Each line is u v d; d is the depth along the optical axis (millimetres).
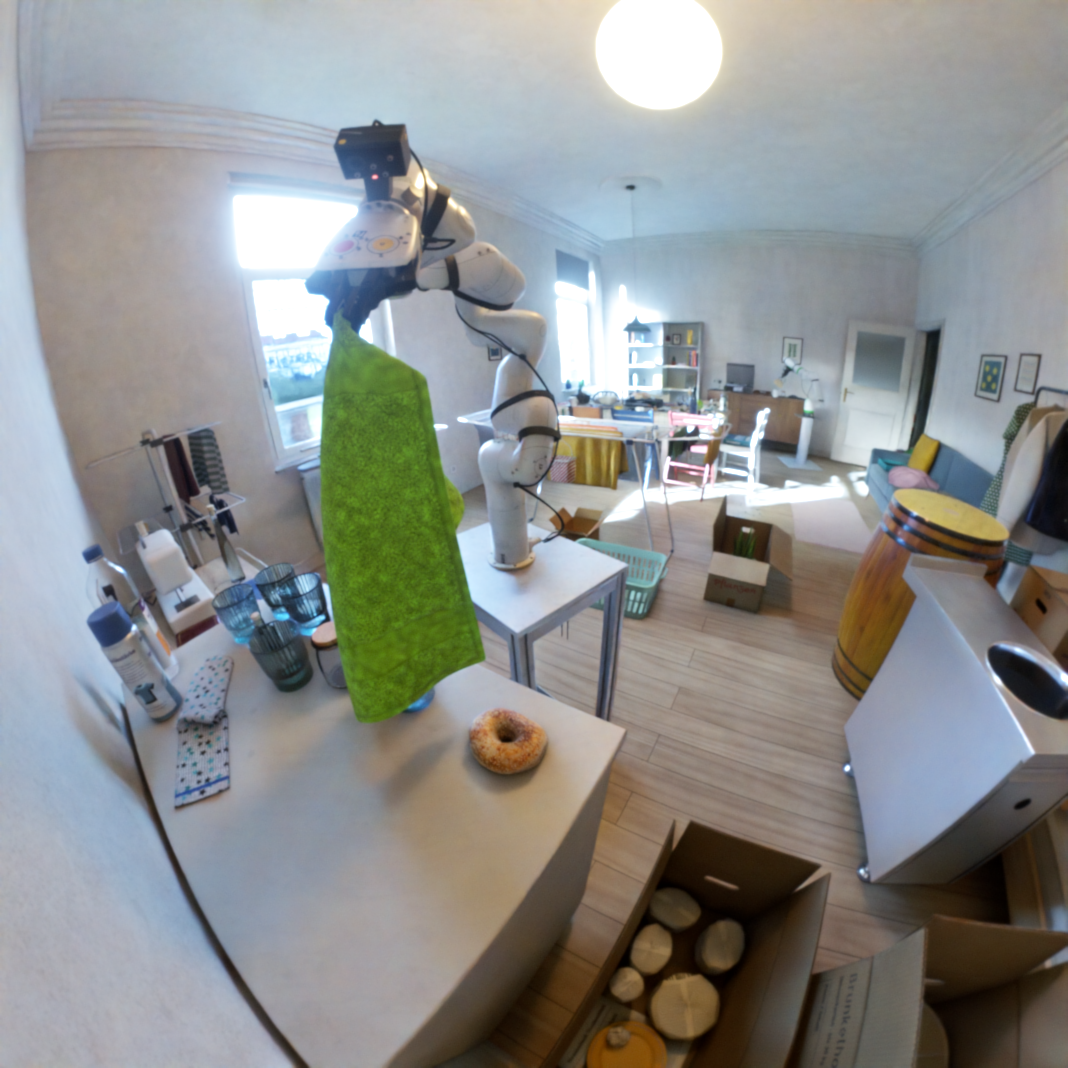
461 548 1090
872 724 967
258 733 452
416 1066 212
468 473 4179
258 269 1992
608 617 1024
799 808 1024
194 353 1767
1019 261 1186
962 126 824
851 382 4174
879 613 1199
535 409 770
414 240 311
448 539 371
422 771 413
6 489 329
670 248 4865
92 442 1408
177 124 1048
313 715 488
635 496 3750
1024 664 530
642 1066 447
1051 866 309
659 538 2927
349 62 1115
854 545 2572
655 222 4196
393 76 1312
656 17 502
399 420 310
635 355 5783
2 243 388
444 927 257
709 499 3586
